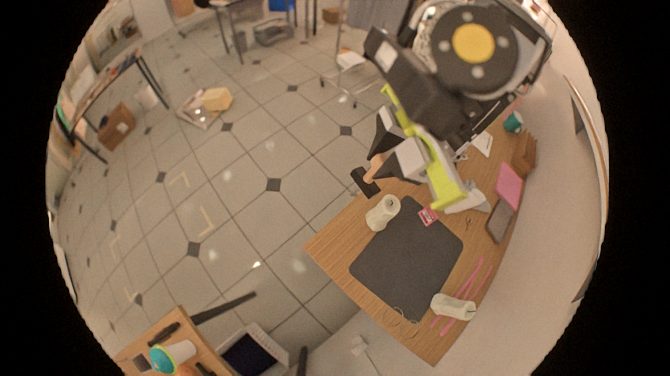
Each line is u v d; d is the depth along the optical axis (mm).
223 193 1352
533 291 228
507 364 130
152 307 895
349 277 406
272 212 1320
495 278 398
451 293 390
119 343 558
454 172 156
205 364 308
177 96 1812
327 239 442
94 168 1317
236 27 2664
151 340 288
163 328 325
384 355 500
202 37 2544
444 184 157
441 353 316
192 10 2227
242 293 1065
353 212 474
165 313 902
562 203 285
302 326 1006
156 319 858
